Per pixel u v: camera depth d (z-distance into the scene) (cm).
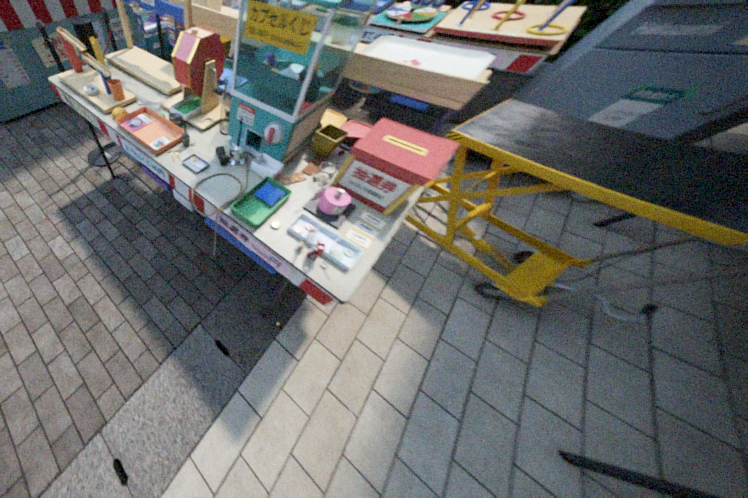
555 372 111.5
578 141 101.6
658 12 120.6
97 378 108.4
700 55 120.4
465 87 64.9
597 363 114.0
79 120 228.2
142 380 107.9
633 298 130.5
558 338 119.1
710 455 100.4
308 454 94.2
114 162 193.5
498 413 102.8
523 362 113.4
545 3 166.9
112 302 128.0
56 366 111.3
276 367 110.3
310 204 75.4
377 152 65.7
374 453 94.8
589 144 100.3
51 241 150.2
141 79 123.8
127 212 163.4
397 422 100.0
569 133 104.6
